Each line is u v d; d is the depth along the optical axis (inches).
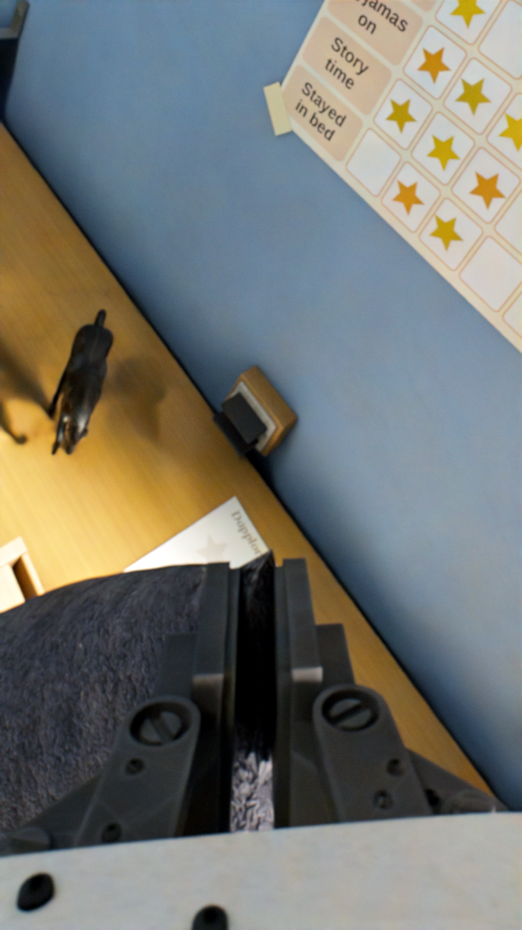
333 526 18.51
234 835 3.11
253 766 5.52
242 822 5.46
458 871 2.90
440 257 15.84
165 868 2.92
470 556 16.04
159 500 17.31
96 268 22.43
